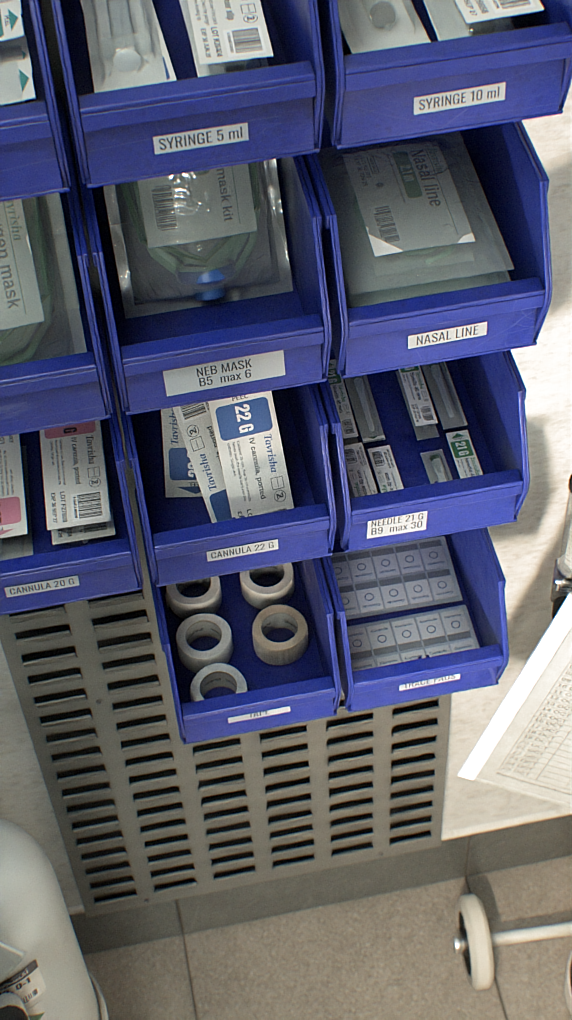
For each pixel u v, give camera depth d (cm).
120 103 85.0
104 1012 156.5
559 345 140.5
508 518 121.4
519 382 114.3
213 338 100.2
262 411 117.6
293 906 212.6
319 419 112.7
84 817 181.7
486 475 116.9
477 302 101.6
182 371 102.5
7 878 130.0
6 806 180.4
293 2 89.7
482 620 140.3
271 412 117.8
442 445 126.8
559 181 126.0
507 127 104.3
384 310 101.3
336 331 104.6
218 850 192.0
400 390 130.8
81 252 96.5
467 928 199.7
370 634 142.7
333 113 89.5
